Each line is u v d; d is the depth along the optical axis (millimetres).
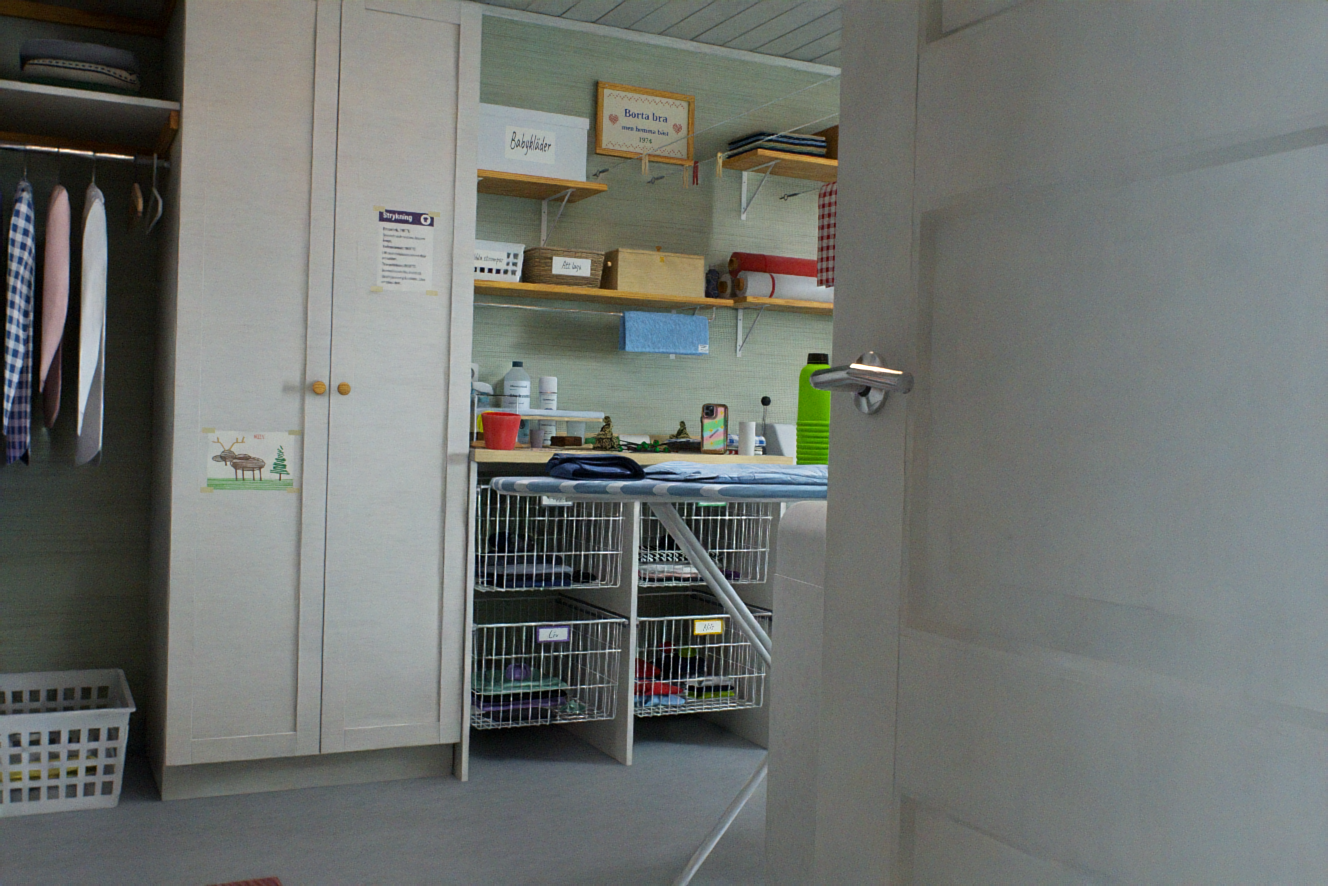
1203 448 765
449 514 3454
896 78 1040
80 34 3552
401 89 3376
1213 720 748
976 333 952
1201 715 756
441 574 3457
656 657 4392
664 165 4359
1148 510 802
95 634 3608
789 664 1805
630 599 3694
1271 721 715
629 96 4281
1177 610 779
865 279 1073
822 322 4656
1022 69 907
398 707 3413
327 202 3291
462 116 3443
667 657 4200
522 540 3813
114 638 3630
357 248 3328
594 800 3343
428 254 3419
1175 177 797
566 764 3688
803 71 4594
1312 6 699
